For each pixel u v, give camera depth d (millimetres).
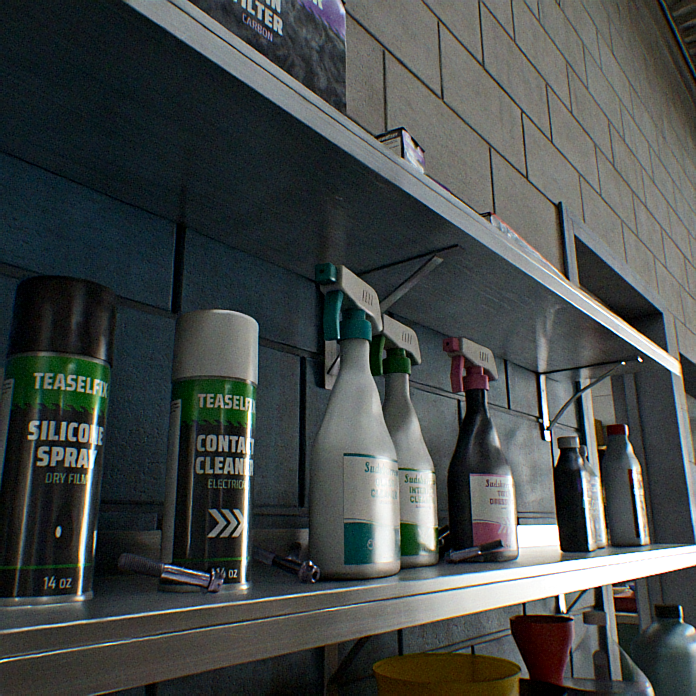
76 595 387
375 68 1139
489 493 769
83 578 395
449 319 1075
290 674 749
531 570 686
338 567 514
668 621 1221
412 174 634
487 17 1612
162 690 621
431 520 704
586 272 2099
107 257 655
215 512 451
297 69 632
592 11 2516
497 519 768
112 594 430
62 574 382
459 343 818
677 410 2416
